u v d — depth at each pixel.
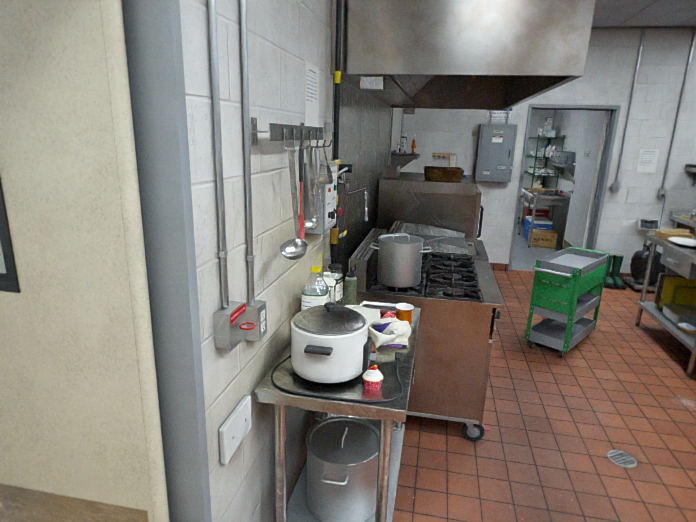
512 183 5.997
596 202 5.984
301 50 1.789
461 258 3.228
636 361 3.803
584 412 3.063
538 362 3.732
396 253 2.501
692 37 5.230
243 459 1.537
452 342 2.537
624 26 5.305
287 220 1.787
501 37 2.067
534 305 3.890
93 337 1.107
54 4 0.913
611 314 4.826
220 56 1.164
